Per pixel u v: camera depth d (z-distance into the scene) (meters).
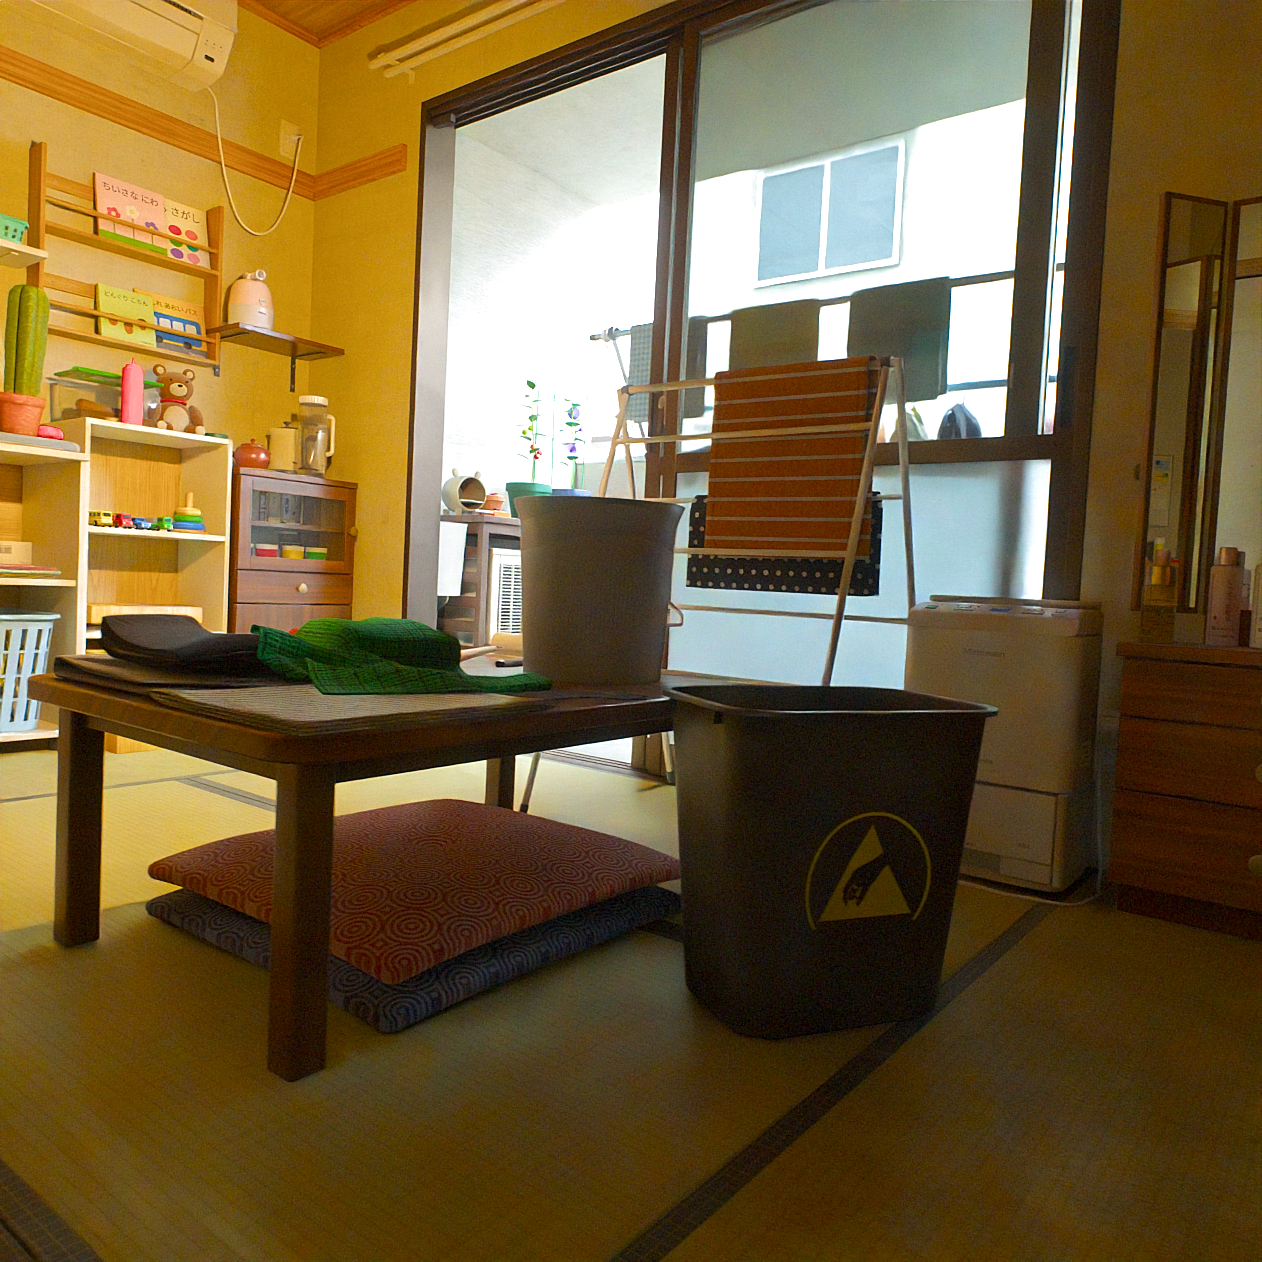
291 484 3.060
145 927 1.344
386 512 3.203
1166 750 1.550
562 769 2.615
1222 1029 1.185
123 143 2.918
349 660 1.317
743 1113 0.942
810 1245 0.756
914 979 1.149
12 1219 0.741
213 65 2.948
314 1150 0.848
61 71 2.754
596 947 1.351
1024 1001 1.239
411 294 3.121
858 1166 0.864
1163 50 1.813
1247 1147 0.925
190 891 1.384
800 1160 0.868
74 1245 0.716
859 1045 1.096
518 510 1.566
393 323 3.176
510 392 4.258
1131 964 1.386
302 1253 0.720
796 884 1.069
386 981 1.053
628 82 3.486
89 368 2.807
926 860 1.133
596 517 1.475
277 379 3.369
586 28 2.669
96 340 2.840
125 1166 0.813
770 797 1.050
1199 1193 0.848
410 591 3.143
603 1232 0.759
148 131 2.953
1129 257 1.849
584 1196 0.803
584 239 4.575
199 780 2.269
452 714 1.046
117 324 2.879
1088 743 1.737
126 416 2.697
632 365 3.881
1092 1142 0.921
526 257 4.282
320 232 3.417
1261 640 1.615
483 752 1.153
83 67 2.817
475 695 1.201
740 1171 0.848
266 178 3.267
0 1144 0.834
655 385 2.140
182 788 2.180
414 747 1.002
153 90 2.976
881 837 1.105
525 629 1.566
